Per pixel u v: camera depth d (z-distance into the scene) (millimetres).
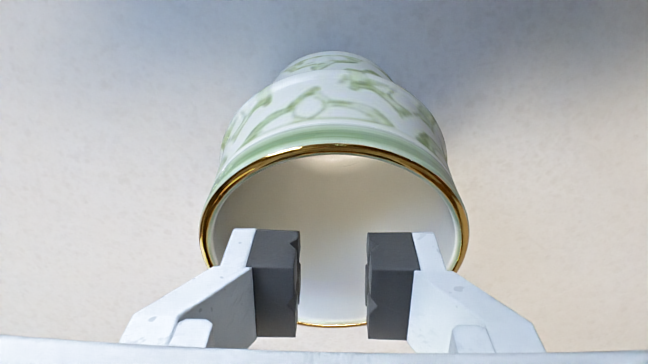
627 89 177
